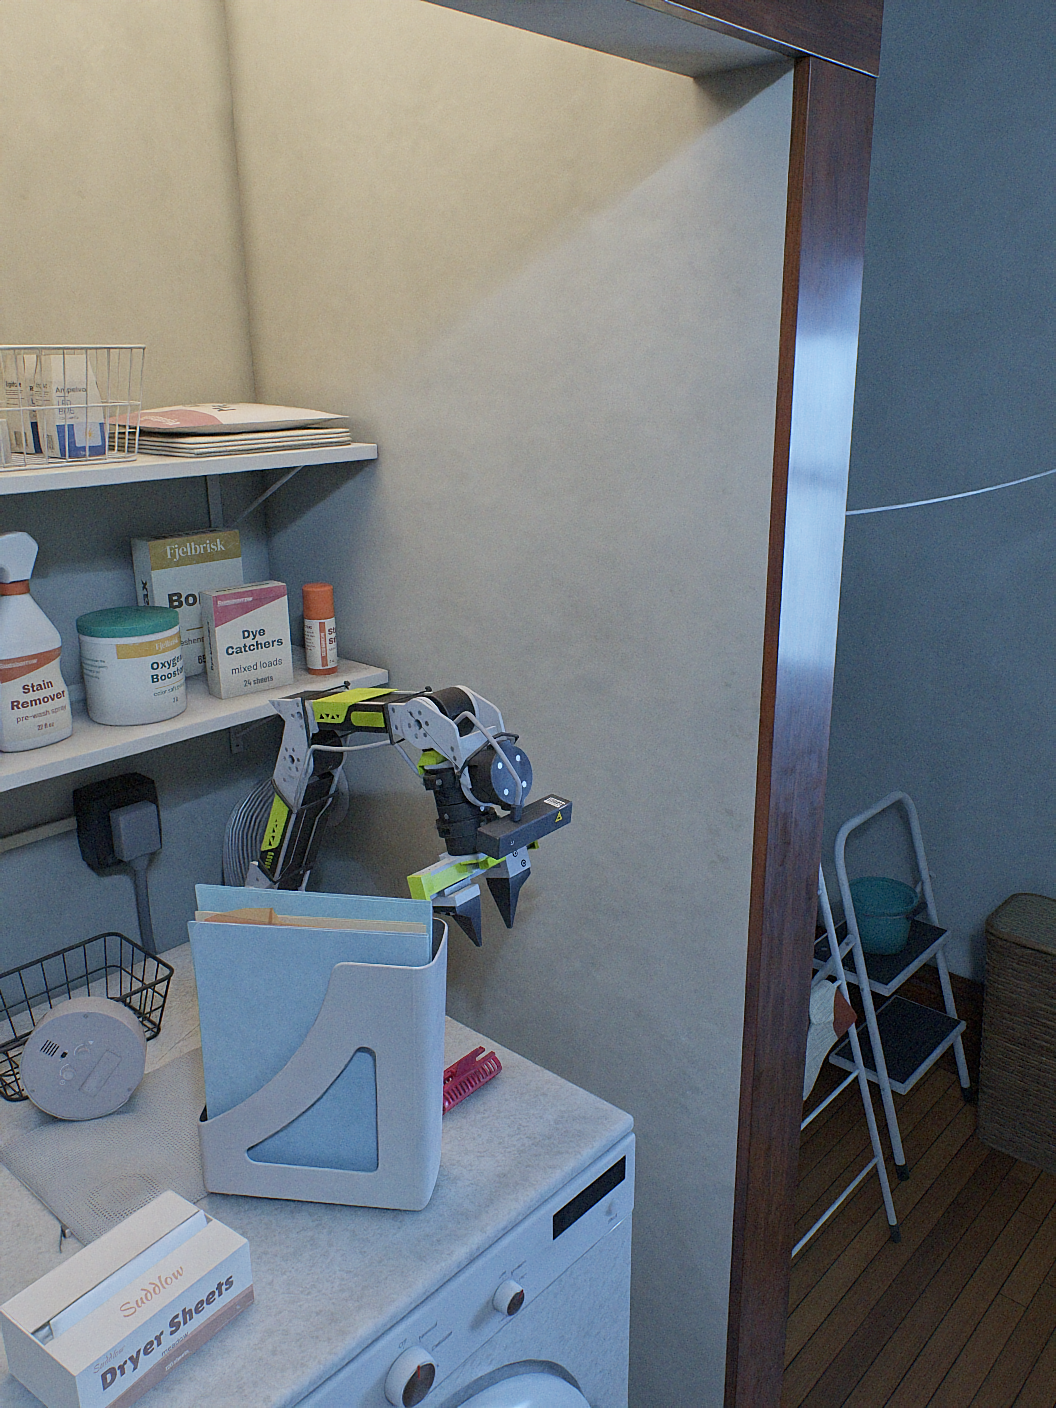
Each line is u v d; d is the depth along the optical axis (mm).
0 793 1627
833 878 3111
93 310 1593
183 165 1651
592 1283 1306
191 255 1687
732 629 1302
